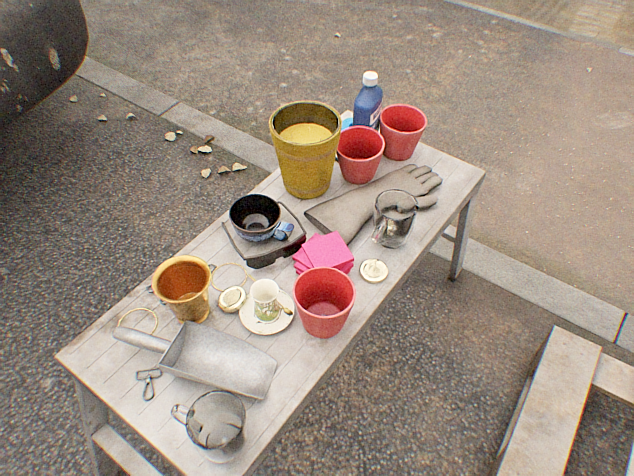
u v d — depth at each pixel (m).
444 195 1.186
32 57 1.552
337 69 2.416
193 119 2.167
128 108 2.221
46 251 1.722
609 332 1.526
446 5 2.807
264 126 2.146
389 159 1.264
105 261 1.696
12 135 2.103
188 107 2.220
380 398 1.400
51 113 2.196
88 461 1.297
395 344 1.504
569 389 1.265
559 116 2.190
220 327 0.964
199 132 2.113
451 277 1.634
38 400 1.397
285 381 0.897
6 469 1.286
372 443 1.324
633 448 1.178
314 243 1.019
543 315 1.568
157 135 2.107
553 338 1.354
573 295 1.609
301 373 0.906
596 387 1.299
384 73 2.395
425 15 2.738
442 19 2.711
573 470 1.285
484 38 2.590
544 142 2.083
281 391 0.885
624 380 1.302
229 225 1.126
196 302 0.906
